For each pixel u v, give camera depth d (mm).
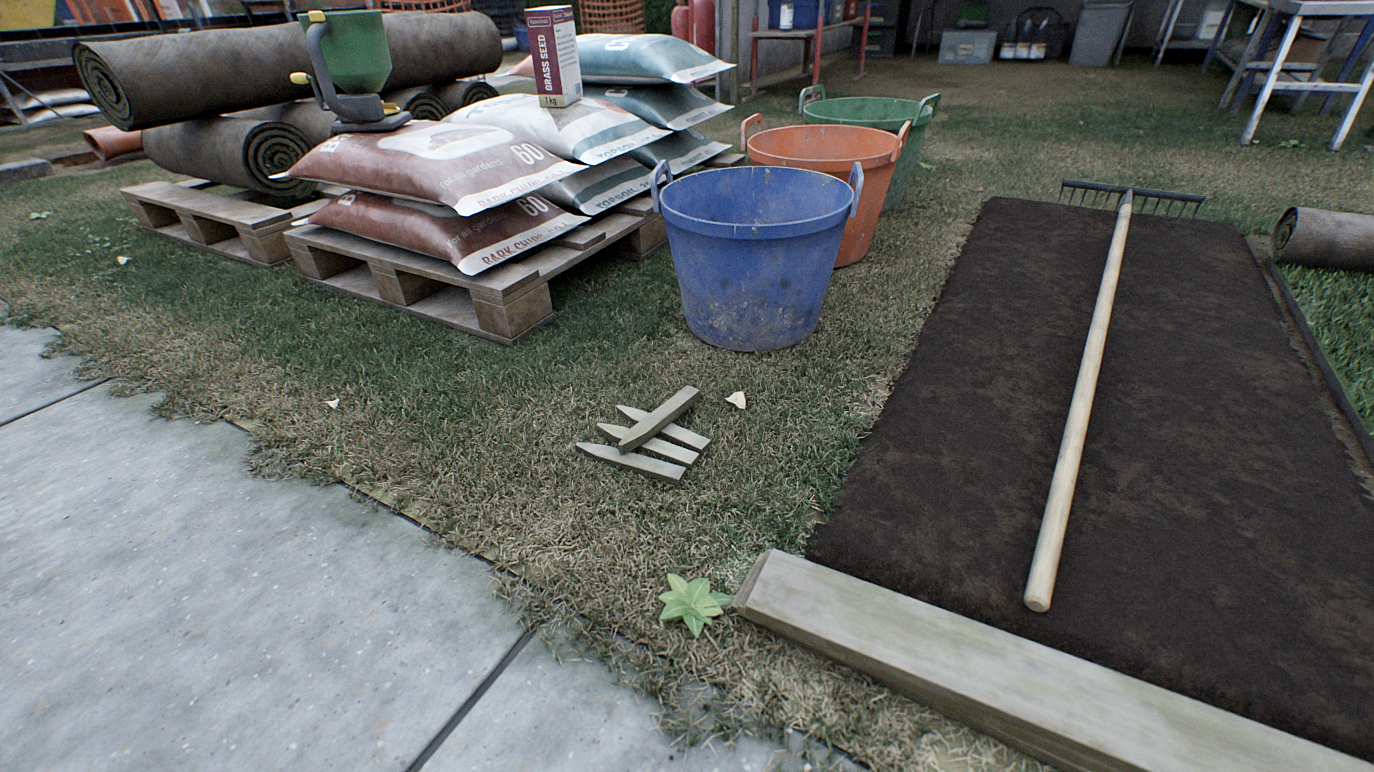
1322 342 1180
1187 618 688
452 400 1140
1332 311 1276
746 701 662
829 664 694
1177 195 1670
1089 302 1344
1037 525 813
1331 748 581
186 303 1542
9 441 1105
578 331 1372
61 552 877
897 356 1211
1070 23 4832
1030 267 1498
